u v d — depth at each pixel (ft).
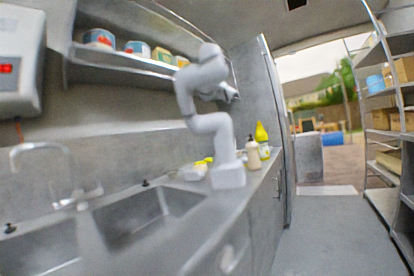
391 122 2.089
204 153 3.796
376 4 1.606
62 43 1.346
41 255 0.732
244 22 3.500
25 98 0.732
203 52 1.253
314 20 3.107
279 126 3.572
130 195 1.742
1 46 0.465
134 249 0.696
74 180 1.315
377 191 2.936
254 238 1.445
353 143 10.637
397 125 1.858
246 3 2.728
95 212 1.314
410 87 1.326
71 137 1.518
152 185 2.112
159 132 2.728
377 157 2.847
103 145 1.854
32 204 0.975
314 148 6.072
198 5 2.719
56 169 1.290
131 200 1.735
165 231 0.885
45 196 1.123
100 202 1.533
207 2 2.650
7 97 0.591
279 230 2.979
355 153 8.048
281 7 2.781
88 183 1.604
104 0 1.261
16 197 0.838
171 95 3.134
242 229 1.187
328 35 3.598
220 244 0.774
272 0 2.563
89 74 1.533
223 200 1.256
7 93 0.584
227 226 0.860
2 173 0.750
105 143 1.882
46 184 1.160
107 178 1.838
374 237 1.836
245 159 2.239
